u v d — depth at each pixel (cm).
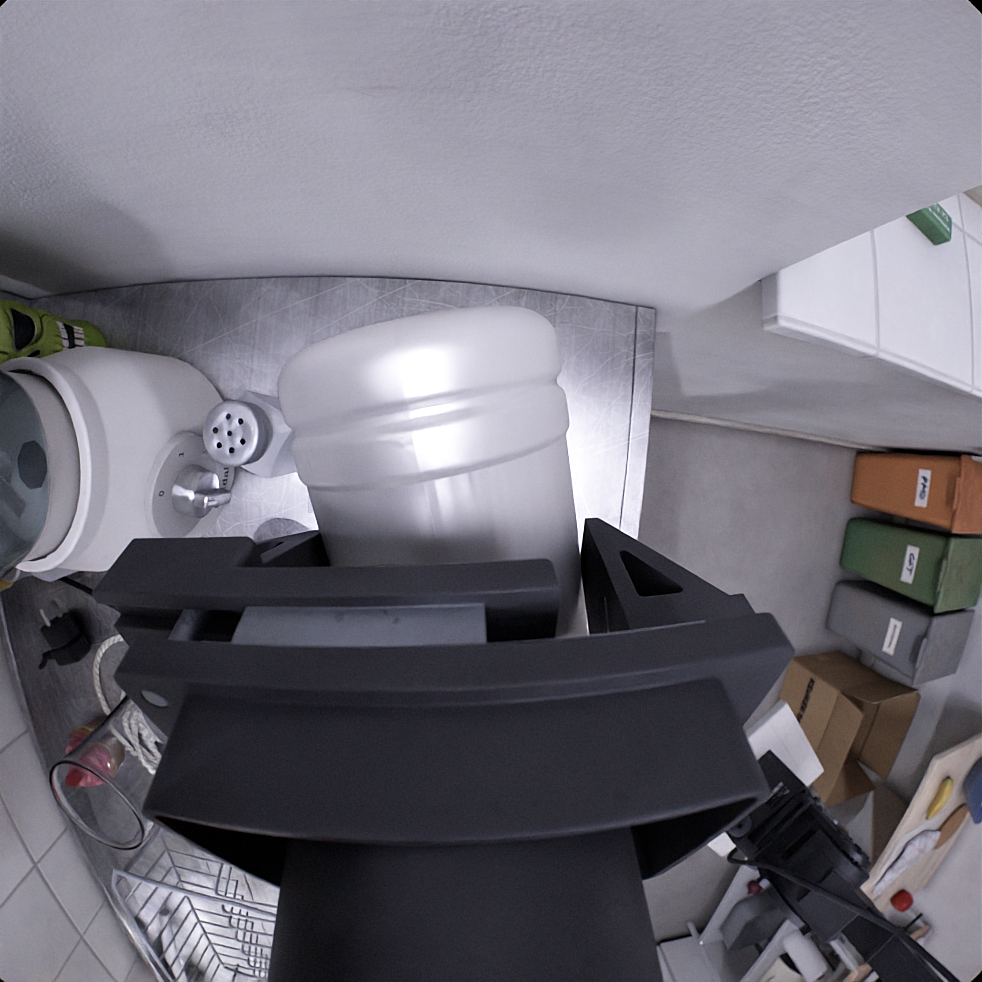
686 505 132.1
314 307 31.9
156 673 5.1
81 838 32.0
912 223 22.9
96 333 28.9
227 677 5.2
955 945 60.1
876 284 23.2
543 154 15.5
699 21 7.5
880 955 16.1
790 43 7.2
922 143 8.6
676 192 16.8
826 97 8.7
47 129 9.7
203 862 37.6
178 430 24.3
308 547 10.9
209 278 30.7
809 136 10.7
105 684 34.0
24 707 29.0
